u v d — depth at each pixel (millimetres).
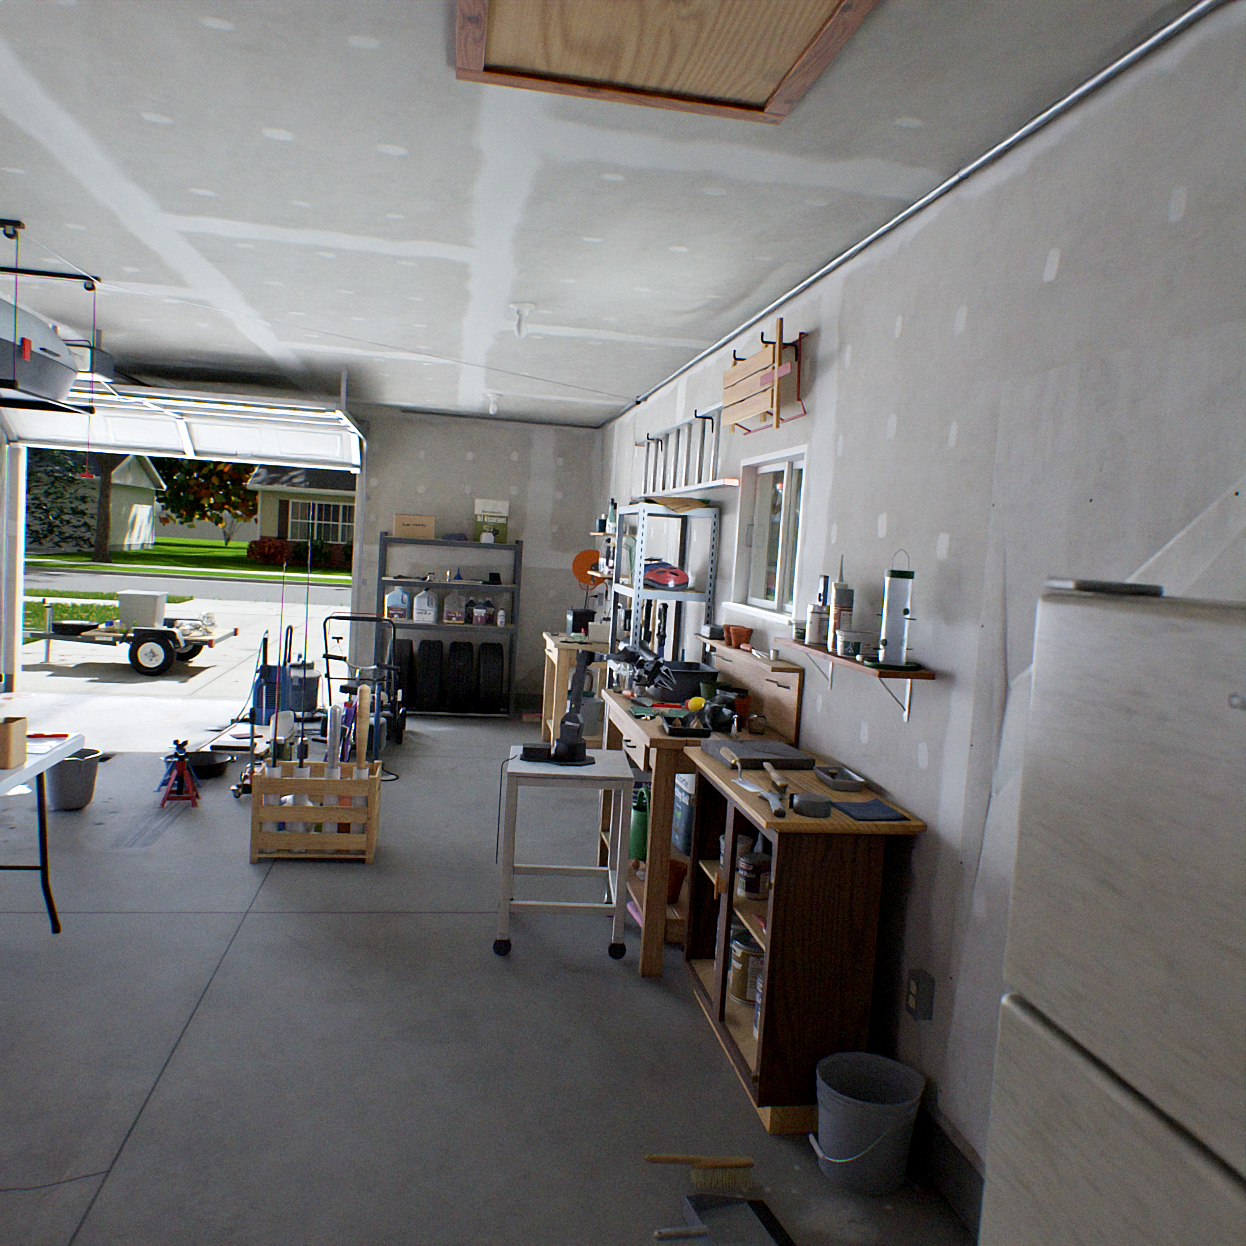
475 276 4133
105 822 5196
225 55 2299
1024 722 2317
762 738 3814
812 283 3897
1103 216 2138
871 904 2779
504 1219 2381
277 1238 2269
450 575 9139
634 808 4572
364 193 3192
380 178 3045
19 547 8550
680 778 4640
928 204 2951
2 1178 2410
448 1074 3000
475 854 5069
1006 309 2499
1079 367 2182
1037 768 1065
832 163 2699
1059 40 1999
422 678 8526
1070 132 2271
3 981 3400
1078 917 985
